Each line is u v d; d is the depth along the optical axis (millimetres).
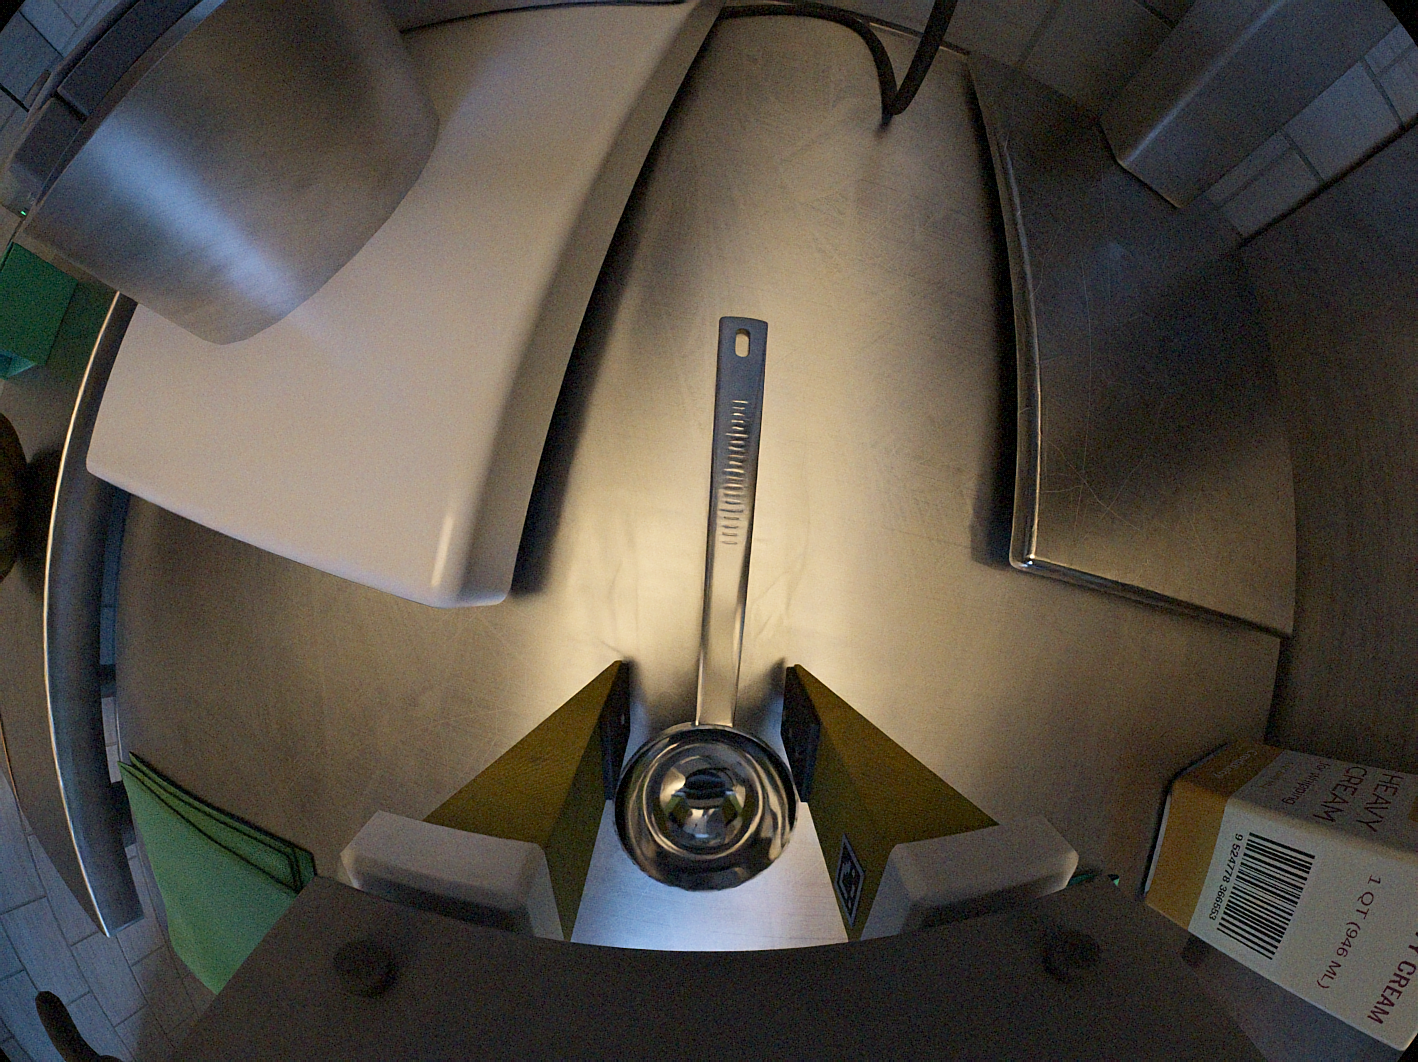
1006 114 143
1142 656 140
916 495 143
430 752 131
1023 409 132
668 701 135
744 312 147
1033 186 138
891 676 137
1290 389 156
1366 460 94
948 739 136
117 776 275
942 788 68
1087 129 148
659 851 115
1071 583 142
